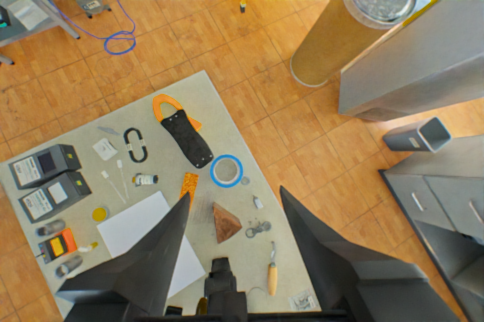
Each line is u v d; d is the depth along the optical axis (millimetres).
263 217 500
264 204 505
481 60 672
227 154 463
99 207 454
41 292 1107
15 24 1107
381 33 864
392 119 1356
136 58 1335
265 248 491
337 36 943
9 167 415
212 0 1449
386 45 1055
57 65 1276
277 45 1456
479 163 911
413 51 886
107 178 472
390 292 59
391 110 1207
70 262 418
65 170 432
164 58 1355
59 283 437
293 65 1390
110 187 473
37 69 1260
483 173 839
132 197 475
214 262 461
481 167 880
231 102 1363
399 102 1084
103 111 1268
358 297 61
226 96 1365
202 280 467
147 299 84
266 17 1476
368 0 798
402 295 58
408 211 1264
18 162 418
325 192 1348
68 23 1319
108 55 1319
